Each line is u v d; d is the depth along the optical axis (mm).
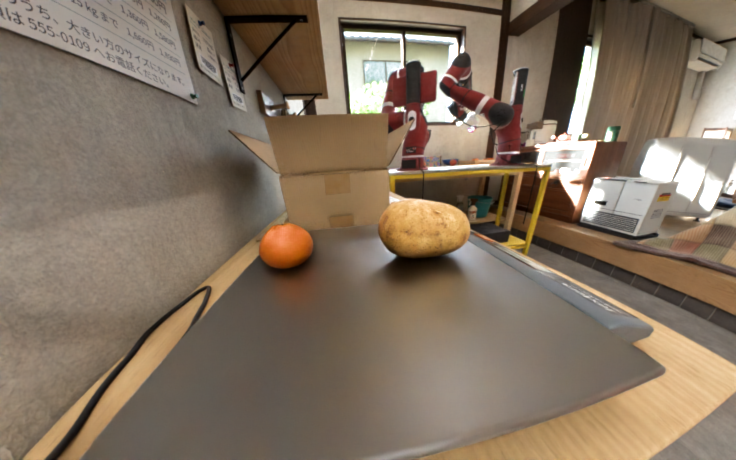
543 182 1189
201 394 90
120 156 174
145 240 193
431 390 88
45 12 109
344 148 337
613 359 91
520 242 1376
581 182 1417
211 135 326
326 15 1405
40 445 88
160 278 205
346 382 94
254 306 153
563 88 1926
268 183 582
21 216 105
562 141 1553
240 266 303
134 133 190
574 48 1781
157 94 221
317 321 134
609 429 90
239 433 75
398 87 1050
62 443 88
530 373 91
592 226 1419
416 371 97
